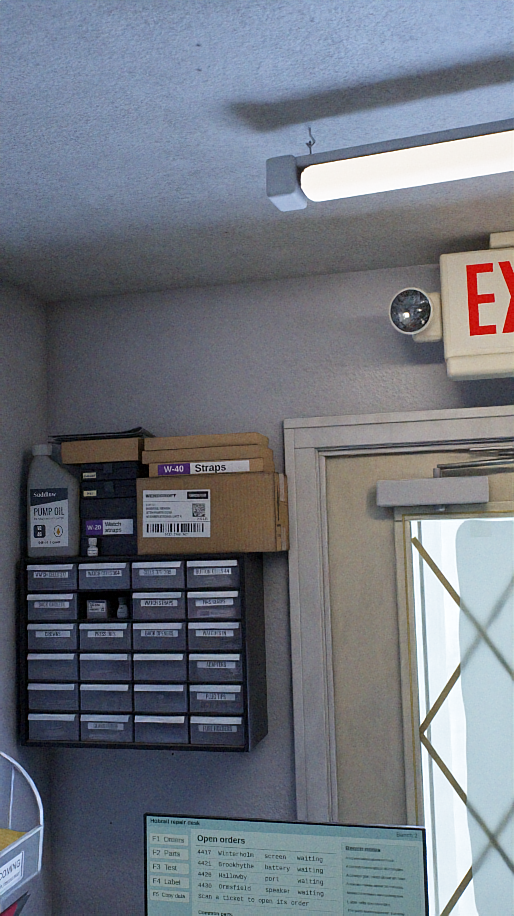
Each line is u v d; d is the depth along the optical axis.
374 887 1.546
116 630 2.032
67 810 2.033
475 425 1.874
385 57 1.084
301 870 1.577
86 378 2.106
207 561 1.828
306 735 1.906
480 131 1.158
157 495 1.869
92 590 1.890
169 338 2.064
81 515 1.942
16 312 2.000
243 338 2.022
